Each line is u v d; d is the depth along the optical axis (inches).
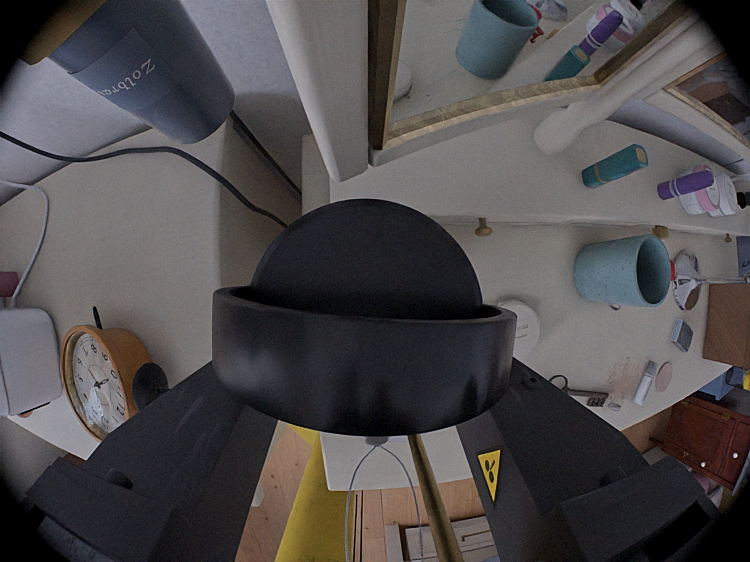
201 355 8.75
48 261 8.48
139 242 8.65
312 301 2.87
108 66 2.30
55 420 8.50
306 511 17.11
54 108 5.36
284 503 41.83
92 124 7.53
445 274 2.90
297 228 2.86
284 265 2.86
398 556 34.01
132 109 3.56
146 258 8.67
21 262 8.38
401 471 12.11
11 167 6.68
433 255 2.89
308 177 11.93
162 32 2.58
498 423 2.31
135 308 8.67
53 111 5.47
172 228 8.69
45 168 8.64
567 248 12.24
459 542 35.76
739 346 9.09
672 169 9.00
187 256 8.72
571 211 8.83
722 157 9.56
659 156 8.97
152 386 7.26
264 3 5.09
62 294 8.53
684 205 8.77
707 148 9.43
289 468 41.82
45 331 7.61
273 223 16.33
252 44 6.64
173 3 2.43
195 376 2.83
